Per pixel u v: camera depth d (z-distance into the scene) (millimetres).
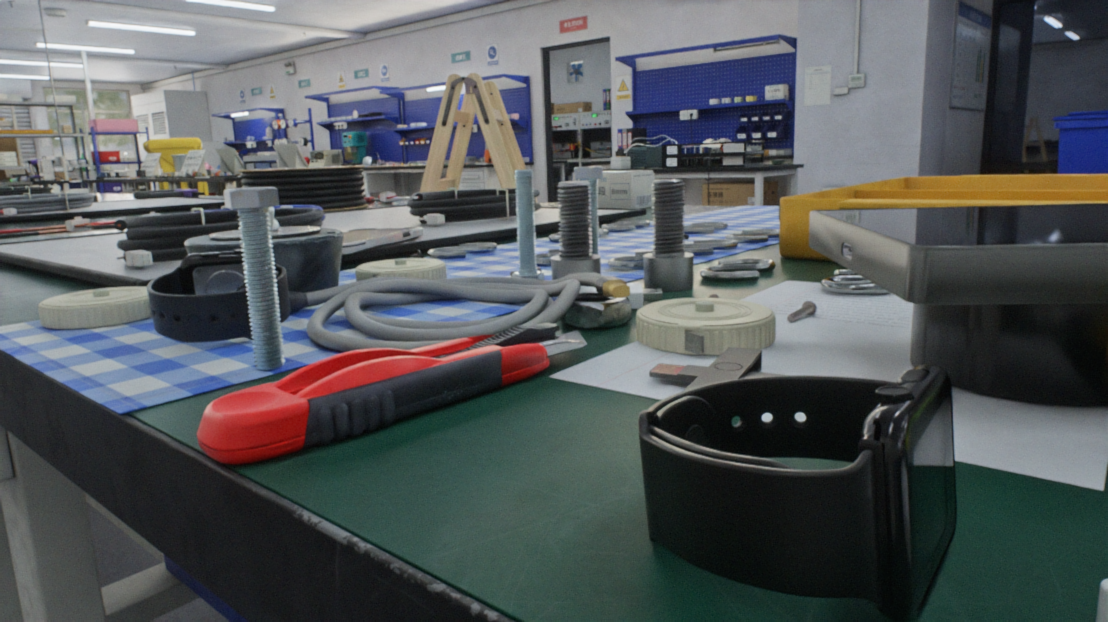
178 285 375
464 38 9283
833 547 122
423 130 10020
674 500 141
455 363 249
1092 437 204
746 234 660
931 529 134
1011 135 7919
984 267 196
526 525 168
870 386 170
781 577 127
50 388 305
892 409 125
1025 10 7815
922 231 234
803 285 441
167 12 8516
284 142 11762
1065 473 183
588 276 375
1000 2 6650
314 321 353
